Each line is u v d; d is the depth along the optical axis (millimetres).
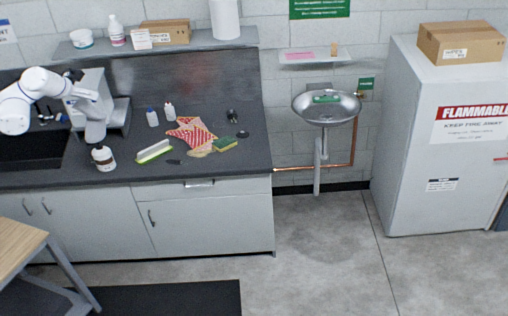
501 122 2322
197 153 2415
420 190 2675
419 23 2427
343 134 2984
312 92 2609
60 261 2282
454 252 2937
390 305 2686
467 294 2704
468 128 2341
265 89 2700
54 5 2234
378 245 3013
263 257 2988
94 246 2767
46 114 2715
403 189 2659
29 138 2652
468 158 2504
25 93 1747
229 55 2505
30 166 2723
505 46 2176
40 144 2687
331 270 2891
